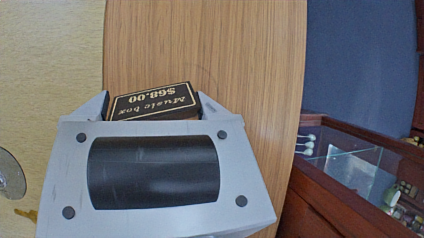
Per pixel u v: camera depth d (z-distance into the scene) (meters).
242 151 0.114
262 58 0.204
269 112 0.219
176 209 0.083
